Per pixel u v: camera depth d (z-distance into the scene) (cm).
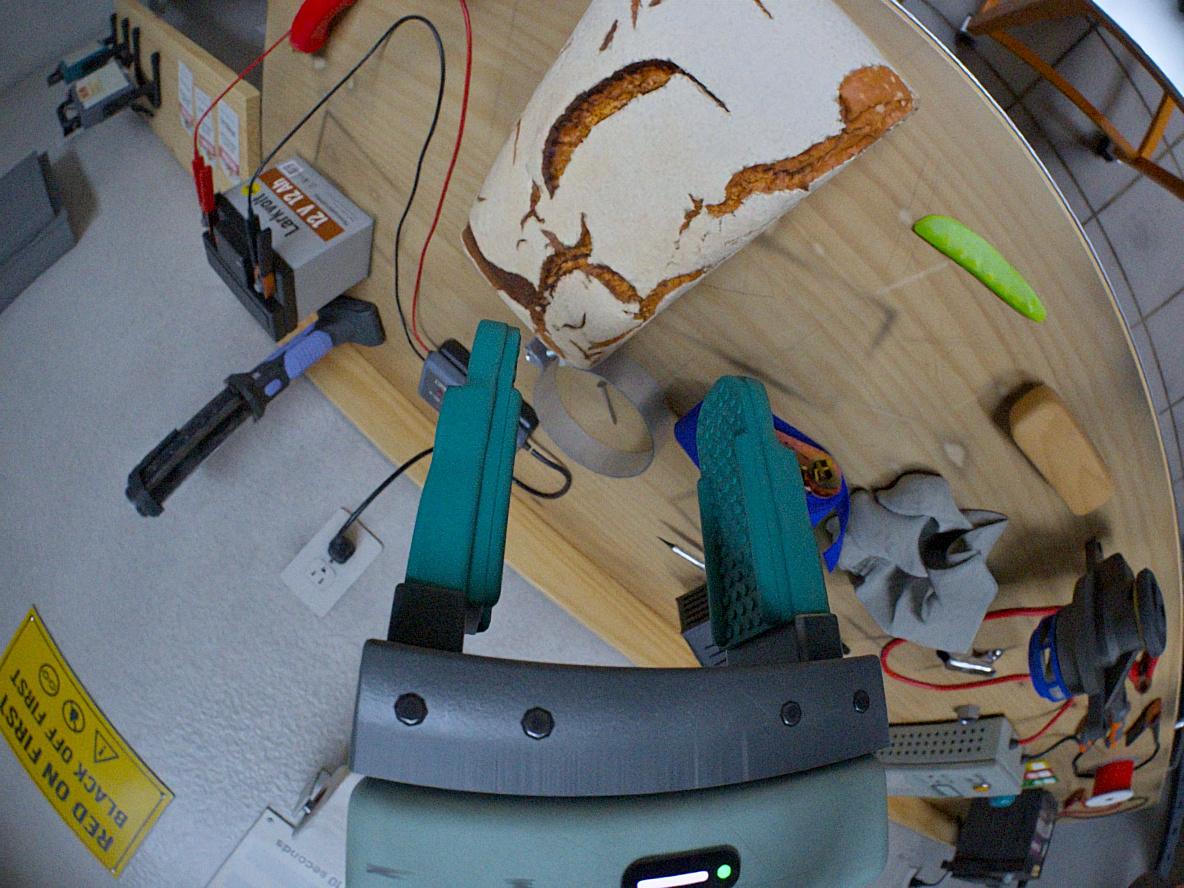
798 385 29.2
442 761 5.2
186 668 36.2
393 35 25.3
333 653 45.6
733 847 5.2
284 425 53.4
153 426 44.3
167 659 35.3
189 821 27.4
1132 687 22.0
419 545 7.8
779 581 9.5
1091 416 17.3
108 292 45.3
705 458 14.0
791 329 26.9
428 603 7.2
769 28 11.1
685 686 6.7
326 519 51.6
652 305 22.3
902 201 18.5
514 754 5.5
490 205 22.6
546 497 55.8
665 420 36.5
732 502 12.0
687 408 35.9
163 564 39.4
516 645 55.4
